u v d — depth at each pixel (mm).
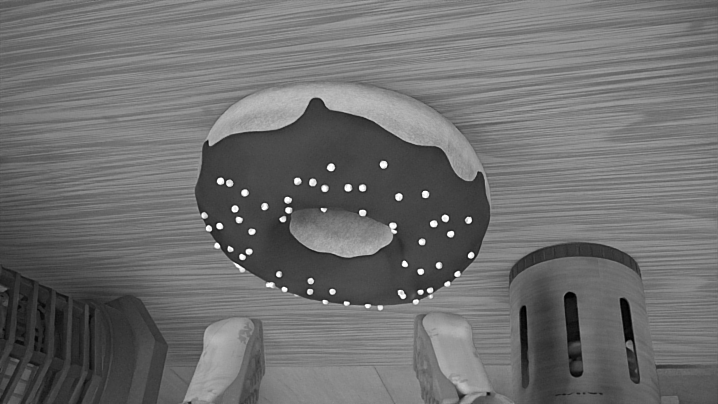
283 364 421
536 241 288
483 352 380
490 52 209
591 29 199
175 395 2843
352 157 200
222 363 147
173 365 440
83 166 276
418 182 206
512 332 288
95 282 357
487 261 304
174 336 403
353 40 211
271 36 213
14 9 214
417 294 251
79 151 269
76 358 311
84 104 246
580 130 233
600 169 248
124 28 216
